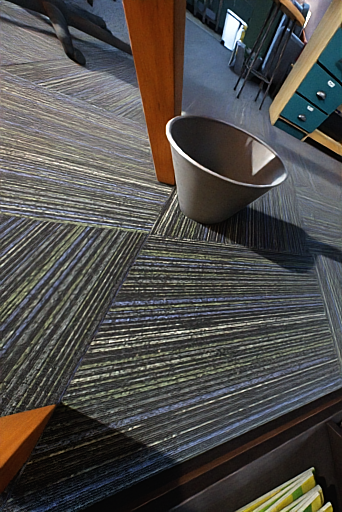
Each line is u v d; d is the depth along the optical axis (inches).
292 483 8.04
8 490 5.81
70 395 7.46
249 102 52.89
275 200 25.67
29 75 16.92
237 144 12.64
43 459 6.39
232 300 13.45
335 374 13.97
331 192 40.25
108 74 23.89
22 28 20.70
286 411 10.89
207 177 7.51
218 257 15.13
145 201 14.89
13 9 22.09
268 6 61.59
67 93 17.97
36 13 24.17
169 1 5.41
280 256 19.03
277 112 47.78
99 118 18.08
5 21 19.95
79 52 21.06
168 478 7.21
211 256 14.85
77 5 32.82
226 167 15.22
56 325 8.42
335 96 40.45
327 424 10.28
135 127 20.03
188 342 10.55
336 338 16.14
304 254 21.34
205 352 10.67
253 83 76.47
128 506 6.31
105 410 7.67
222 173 16.09
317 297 18.08
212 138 11.71
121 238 12.20
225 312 12.66
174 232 14.49
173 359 9.76
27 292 8.60
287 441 9.01
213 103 37.17
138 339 9.55
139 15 5.74
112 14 39.51
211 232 16.37
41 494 6.02
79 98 18.39
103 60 25.46
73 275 9.81
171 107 8.98
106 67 24.71
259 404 10.44
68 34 20.11
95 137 16.36
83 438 7.02
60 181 12.47
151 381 8.85
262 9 62.35
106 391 7.99
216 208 11.42
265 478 7.85
